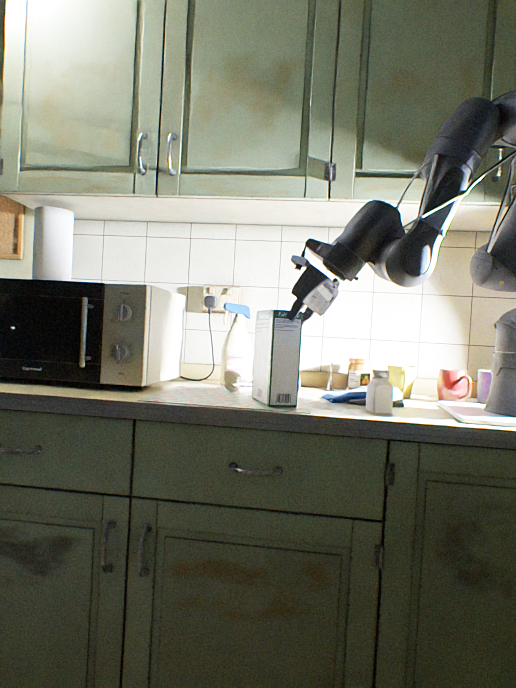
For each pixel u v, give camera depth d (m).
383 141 1.296
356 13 1.298
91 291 1.261
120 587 1.102
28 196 1.453
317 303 1.107
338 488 1.042
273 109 1.329
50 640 1.125
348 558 1.047
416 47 1.283
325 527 1.047
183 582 1.086
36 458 1.121
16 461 1.127
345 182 1.307
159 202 1.437
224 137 1.346
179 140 1.359
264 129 1.333
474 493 1.011
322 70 1.311
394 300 1.605
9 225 1.756
